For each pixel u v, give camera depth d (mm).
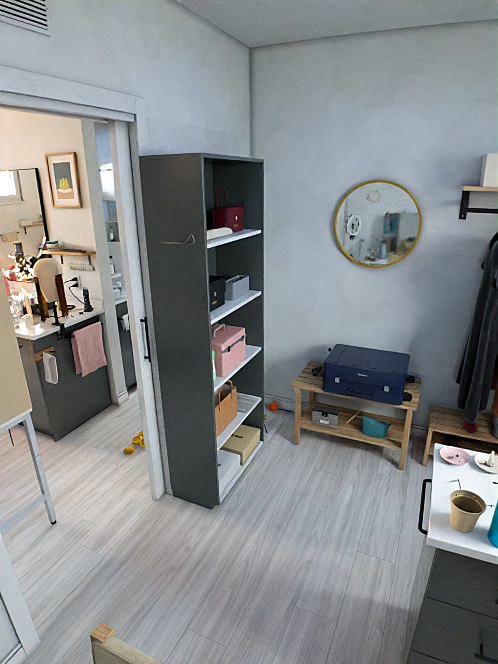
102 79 1532
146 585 1871
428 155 2351
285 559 2004
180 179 1716
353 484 2508
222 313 2048
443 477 1272
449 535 1056
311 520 2242
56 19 1307
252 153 2786
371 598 1793
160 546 2085
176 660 1553
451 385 2732
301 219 2796
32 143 2906
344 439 2953
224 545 2090
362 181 2553
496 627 1080
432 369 2752
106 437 3005
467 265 2456
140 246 1930
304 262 2888
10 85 1194
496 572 1026
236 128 2553
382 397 2472
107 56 1535
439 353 2698
